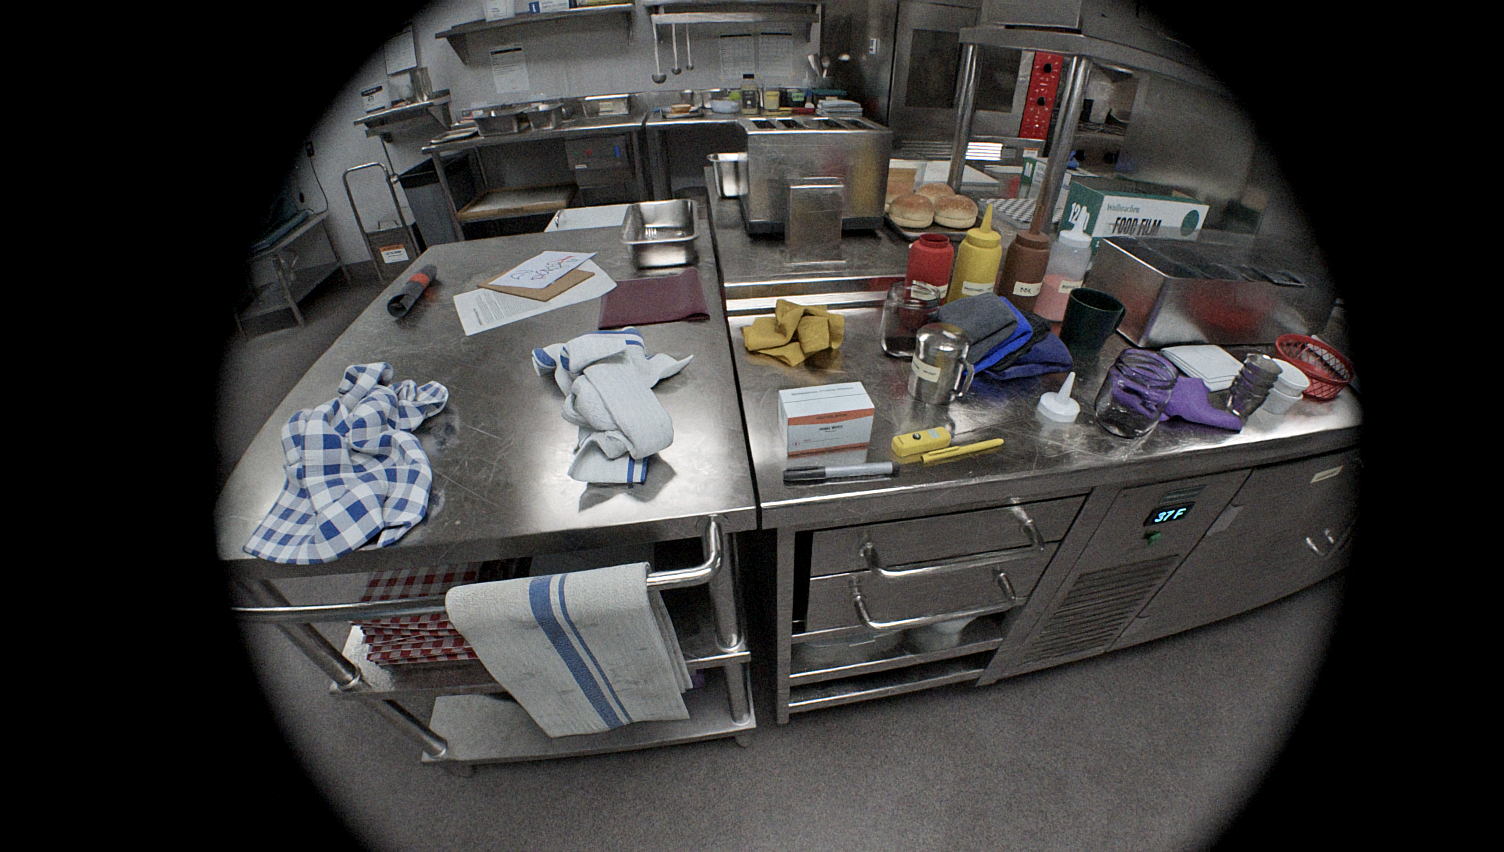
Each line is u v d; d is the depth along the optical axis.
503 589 0.470
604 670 0.567
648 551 0.936
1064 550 0.779
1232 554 0.937
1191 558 0.901
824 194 0.882
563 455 0.614
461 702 1.036
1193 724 1.152
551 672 0.547
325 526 0.474
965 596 0.826
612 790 1.067
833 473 0.581
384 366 0.669
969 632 0.982
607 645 0.532
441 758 0.942
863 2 2.544
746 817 1.036
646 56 2.855
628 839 0.993
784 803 1.059
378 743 1.093
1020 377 0.759
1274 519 0.881
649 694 0.621
